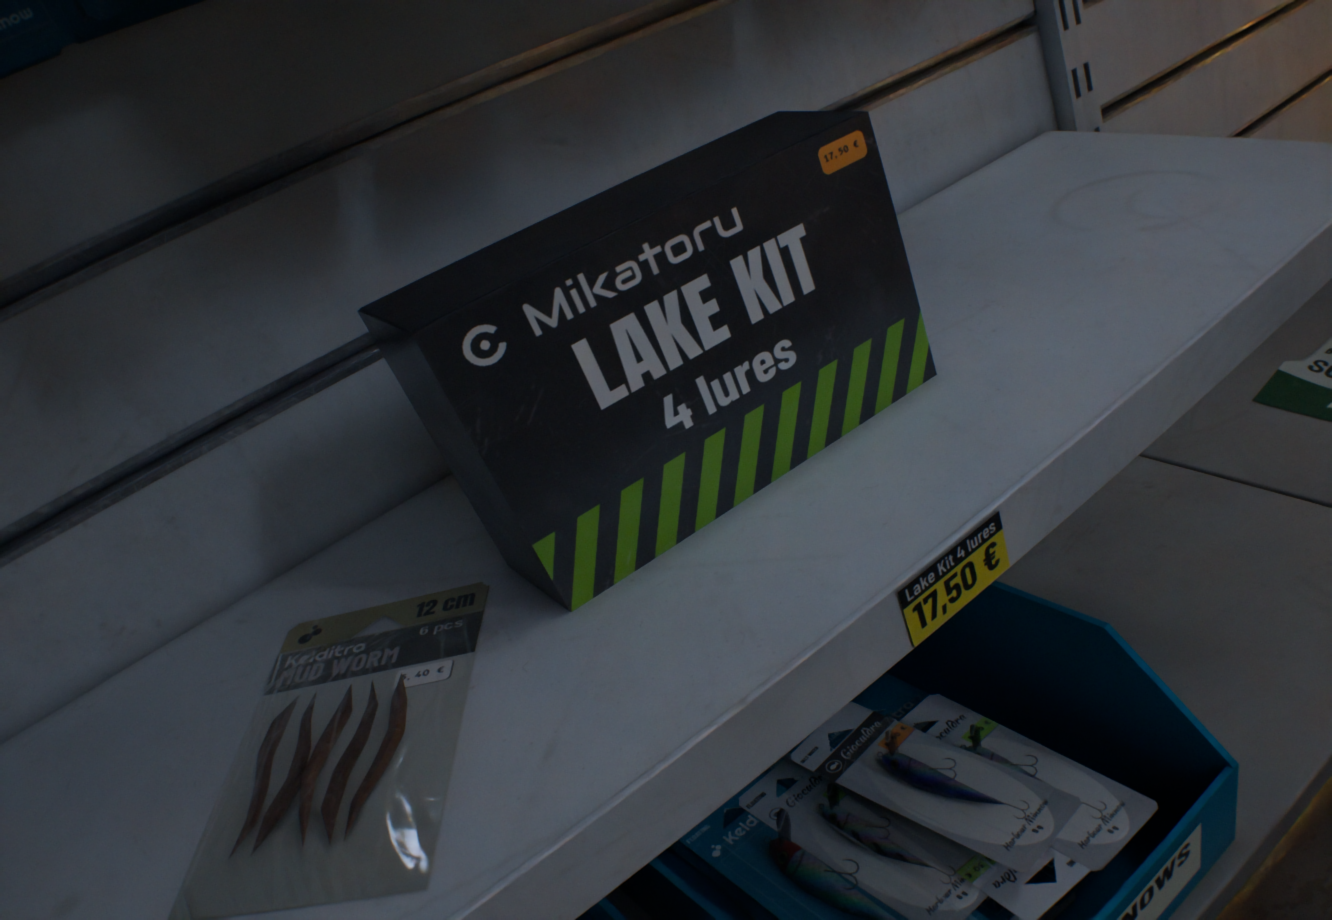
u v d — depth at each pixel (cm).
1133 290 44.0
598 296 32.7
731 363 36.5
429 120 42.5
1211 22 74.2
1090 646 50.1
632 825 28.4
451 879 27.2
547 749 30.5
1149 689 48.6
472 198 44.8
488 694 33.5
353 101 40.5
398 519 45.7
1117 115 70.2
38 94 33.8
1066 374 39.8
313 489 44.5
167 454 41.4
